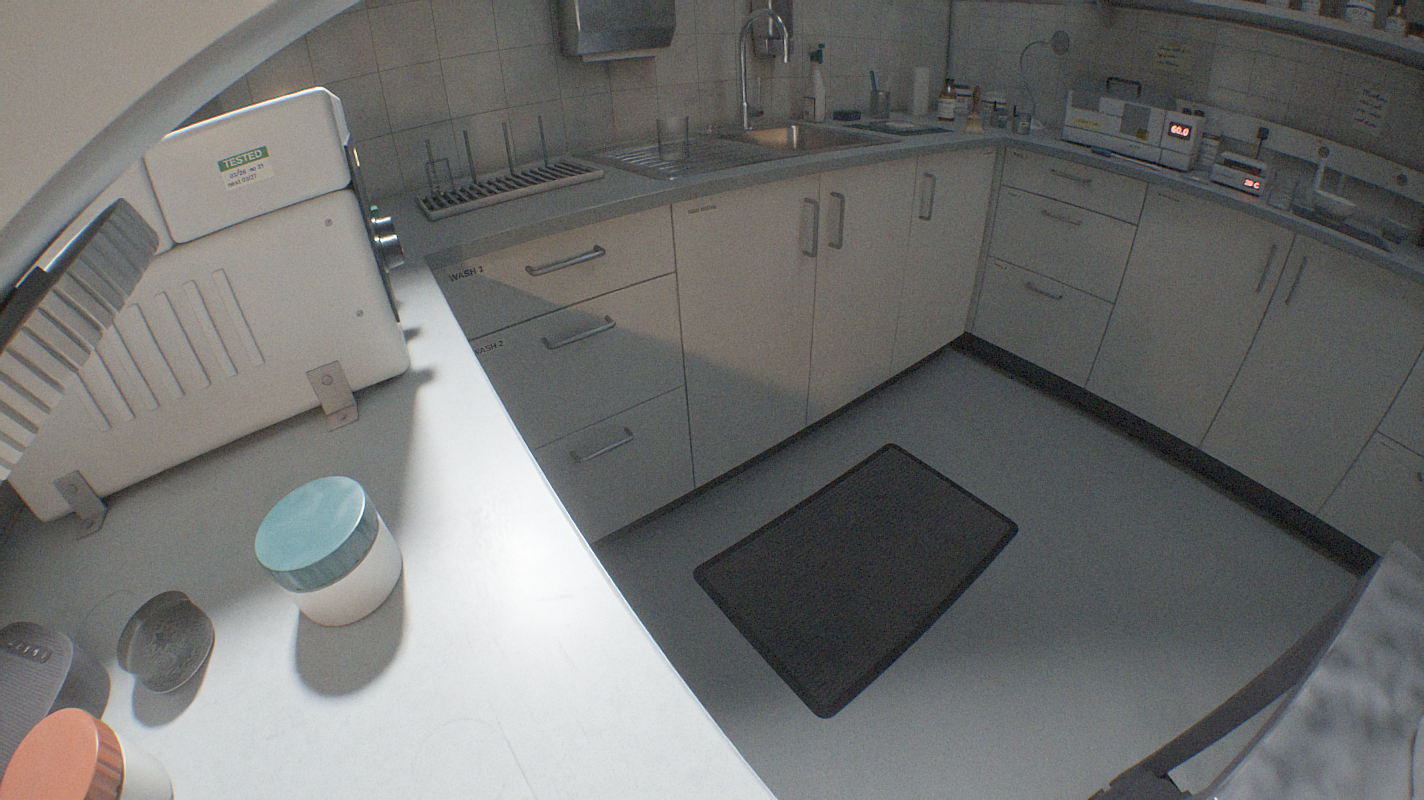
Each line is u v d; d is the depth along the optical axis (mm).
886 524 1344
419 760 166
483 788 160
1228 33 1110
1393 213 844
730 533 1367
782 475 1540
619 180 992
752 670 1034
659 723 186
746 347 1230
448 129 1140
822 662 1031
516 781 163
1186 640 901
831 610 1140
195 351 287
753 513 1422
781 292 1220
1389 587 239
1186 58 1270
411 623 223
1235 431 1157
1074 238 1457
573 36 1120
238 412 323
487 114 1179
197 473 312
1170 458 1417
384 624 221
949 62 2088
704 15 1381
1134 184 1228
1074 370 1607
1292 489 1019
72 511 252
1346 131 901
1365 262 731
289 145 280
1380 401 758
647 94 1404
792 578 1226
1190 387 1259
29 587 196
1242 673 785
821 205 1174
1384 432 756
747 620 1135
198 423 305
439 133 1131
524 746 176
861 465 1548
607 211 853
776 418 1424
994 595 1122
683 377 1152
